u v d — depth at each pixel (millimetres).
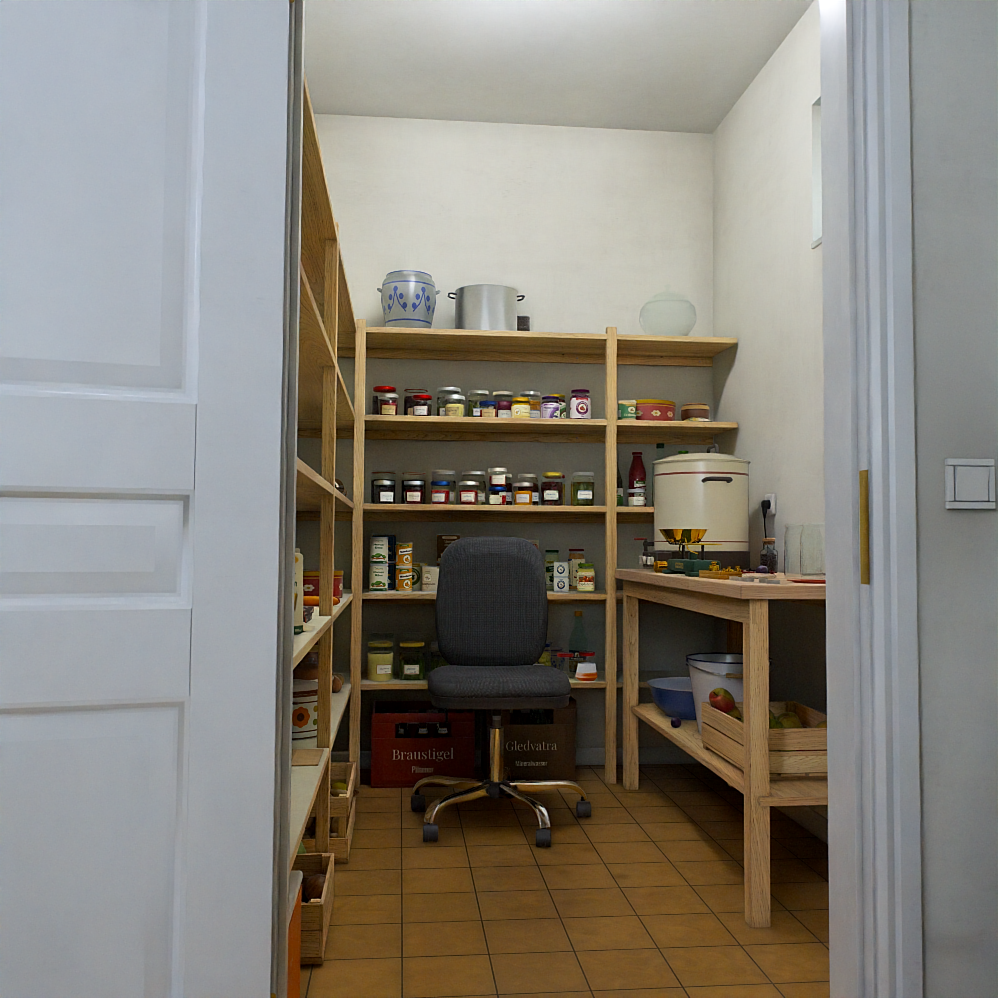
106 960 1264
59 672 1259
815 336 3241
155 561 1306
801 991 2058
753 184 3835
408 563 3888
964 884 1502
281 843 1426
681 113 4151
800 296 3367
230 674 1324
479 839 3095
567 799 3586
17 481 1254
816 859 2922
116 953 1268
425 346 4086
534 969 2155
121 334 1306
